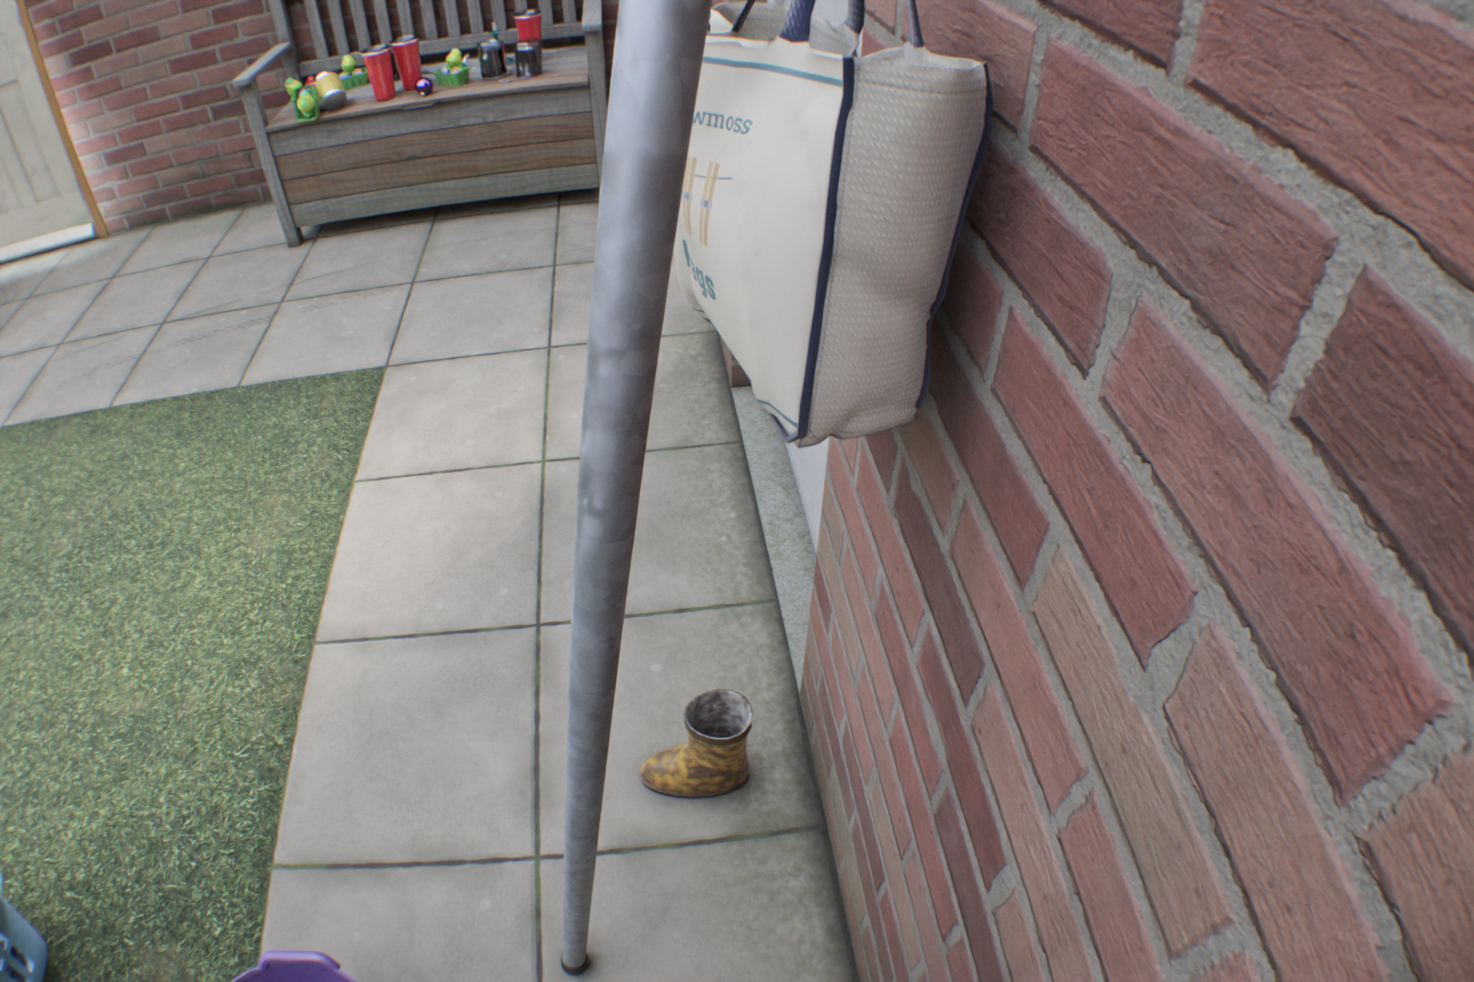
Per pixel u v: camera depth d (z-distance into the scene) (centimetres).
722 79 45.4
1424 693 18.2
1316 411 22.4
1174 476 30.9
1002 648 50.7
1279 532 24.7
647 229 30.1
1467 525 16.6
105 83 248.3
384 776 126.6
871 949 94.7
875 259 44.1
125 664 141.0
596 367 34.9
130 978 98.1
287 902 110.1
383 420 192.8
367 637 146.9
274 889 111.4
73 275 269.1
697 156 49.0
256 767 126.7
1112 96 31.0
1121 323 33.6
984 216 46.4
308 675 140.6
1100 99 32.0
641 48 25.3
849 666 96.7
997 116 42.4
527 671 141.7
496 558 160.6
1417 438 18.2
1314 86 19.7
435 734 132.5
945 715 62.8
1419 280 17.4
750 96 45.0
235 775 125.2
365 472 179.6
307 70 260.5
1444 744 17.3
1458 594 17.0
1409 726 18.7
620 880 114.8
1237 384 26.3
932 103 38.1
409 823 120.8
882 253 43.8
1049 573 43.3
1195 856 29.9
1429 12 14.5
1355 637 21.2
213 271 257.6
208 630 147.6
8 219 275.0
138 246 281.0
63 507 173.8
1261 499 25.6
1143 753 34.3
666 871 115.8
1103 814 38.1
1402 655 19.1
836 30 51.9
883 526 76.7
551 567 158.8
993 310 47.1
